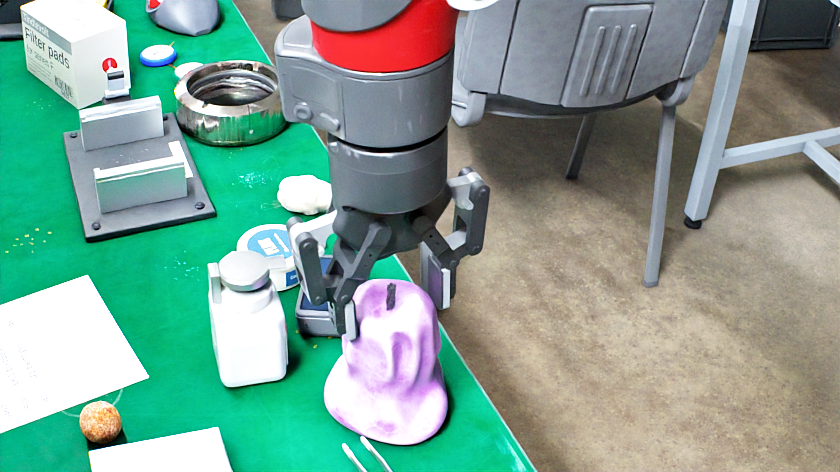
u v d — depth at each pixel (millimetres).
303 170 1042
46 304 847
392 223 661
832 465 1747
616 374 1920
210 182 1013
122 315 846
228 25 1303
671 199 2414
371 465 739
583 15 1588
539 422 1808
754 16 1997
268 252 884
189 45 1252
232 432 753
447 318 2017
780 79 3004
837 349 2012
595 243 2250
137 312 851
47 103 1120
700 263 2219
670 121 1978
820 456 1766
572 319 2040
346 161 608
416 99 573
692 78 1811
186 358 812
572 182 2438
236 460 732
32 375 777
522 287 2110
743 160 2261
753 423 1831
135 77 1179
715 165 2219
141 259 908
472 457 753
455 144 2536
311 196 964
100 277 883
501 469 745
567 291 2110
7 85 1151
